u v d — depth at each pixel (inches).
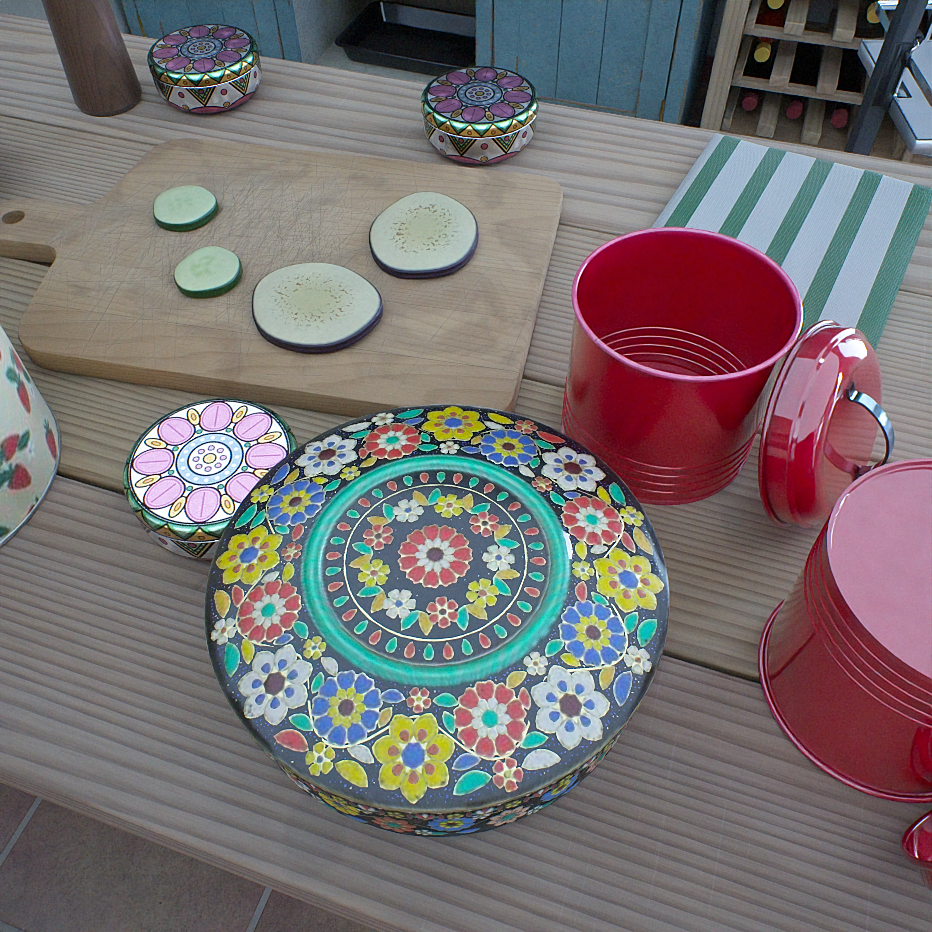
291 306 21.41
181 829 14.93
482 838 14.75
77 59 27.39
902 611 12.87
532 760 12.90
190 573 18.06
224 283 22.03
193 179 25.39
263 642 13.99
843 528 13.78
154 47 28.48
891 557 13.44
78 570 18.15
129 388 21.28
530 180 25.05
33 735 16.00
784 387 16.01
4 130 28.51
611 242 18.11
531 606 14.05
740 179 25.07
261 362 20.75
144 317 21.79
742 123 81.32
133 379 21.15
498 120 25.42
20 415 18.23
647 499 18.79
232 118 28.69
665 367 21.18
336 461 16.17
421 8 93.66
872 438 17.92
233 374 20.52
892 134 79.74
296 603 14.21
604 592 14.35
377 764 12.86
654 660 13.94
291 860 14.59
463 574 14.31
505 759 12.87
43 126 28.61
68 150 27.72
